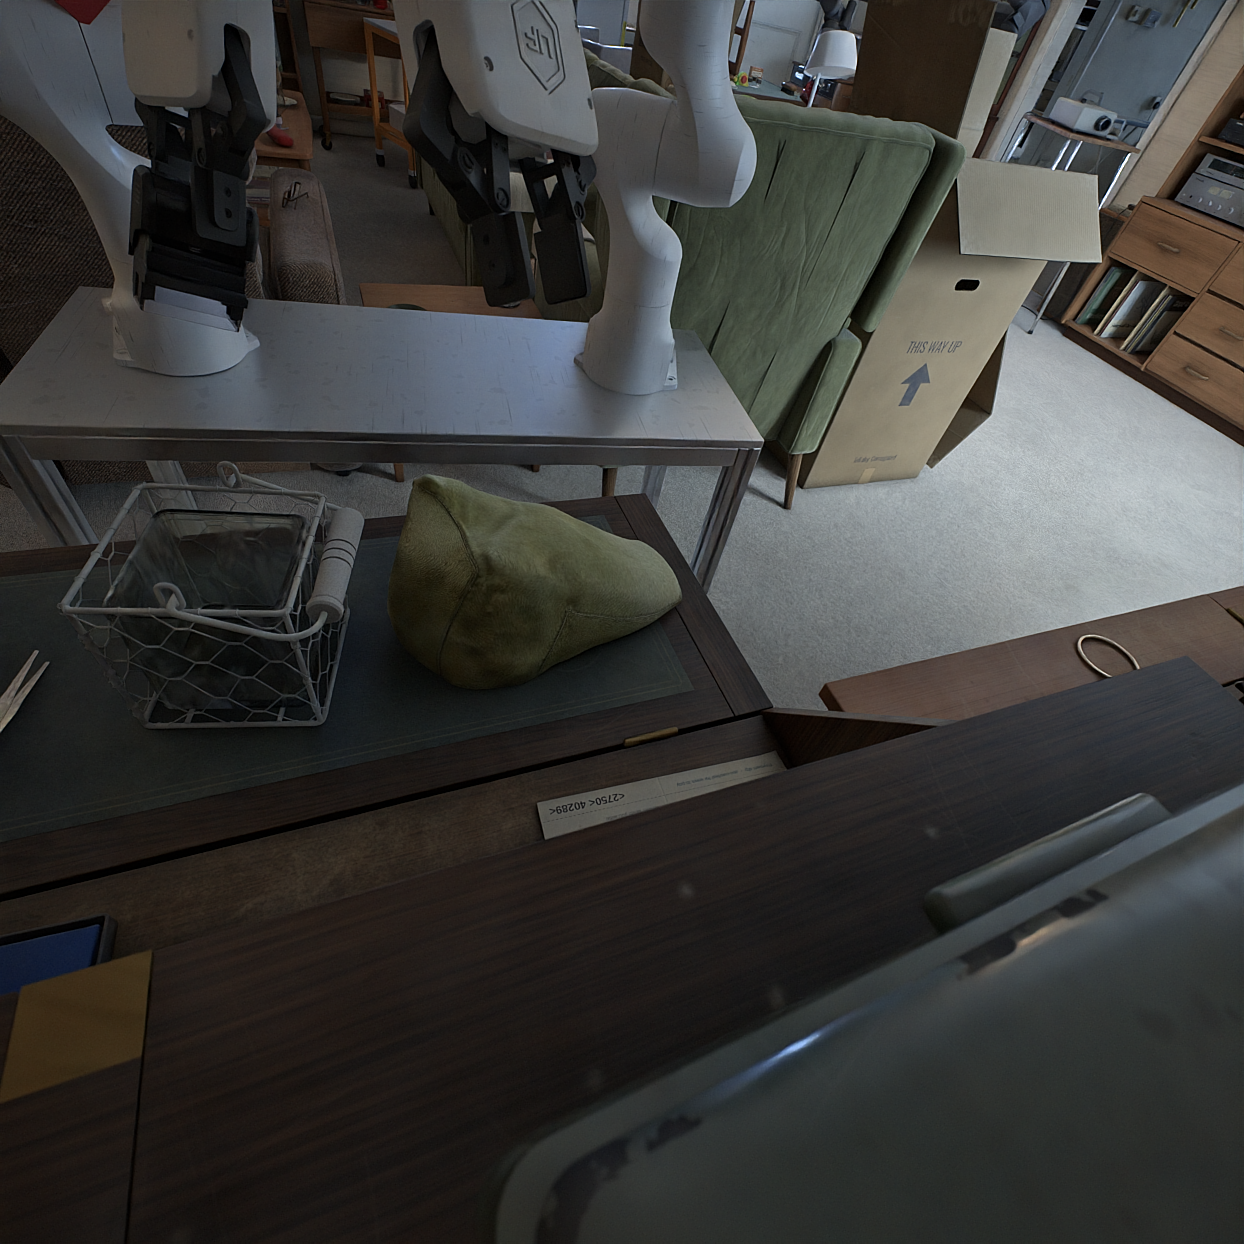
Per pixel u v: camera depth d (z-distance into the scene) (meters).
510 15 0.296
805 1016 0.091
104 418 0.807
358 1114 0.134
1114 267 3.600
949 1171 0.077
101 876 0.416
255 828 0.443
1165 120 3.599
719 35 0.754
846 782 0.210
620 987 0.158
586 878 0.175
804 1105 0.080
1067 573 2.160
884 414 2.097
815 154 1.310
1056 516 2.406
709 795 0.198
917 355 1.956
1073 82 5.286
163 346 0.871
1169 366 3.363
